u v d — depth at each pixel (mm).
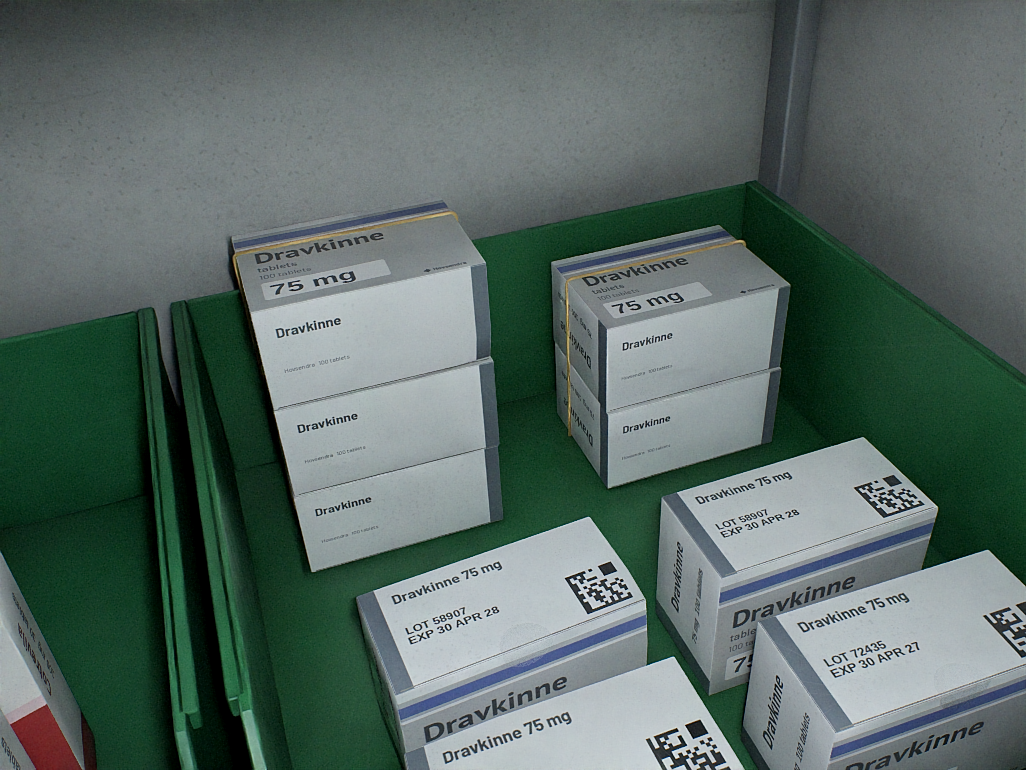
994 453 378
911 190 440
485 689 319
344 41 423
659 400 449
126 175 423
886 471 374
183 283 459
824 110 487
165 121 416
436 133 460
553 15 448
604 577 338
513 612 328
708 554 344
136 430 461
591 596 331
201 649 324
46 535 463
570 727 291
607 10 456
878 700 293
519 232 474
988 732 317
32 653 317
